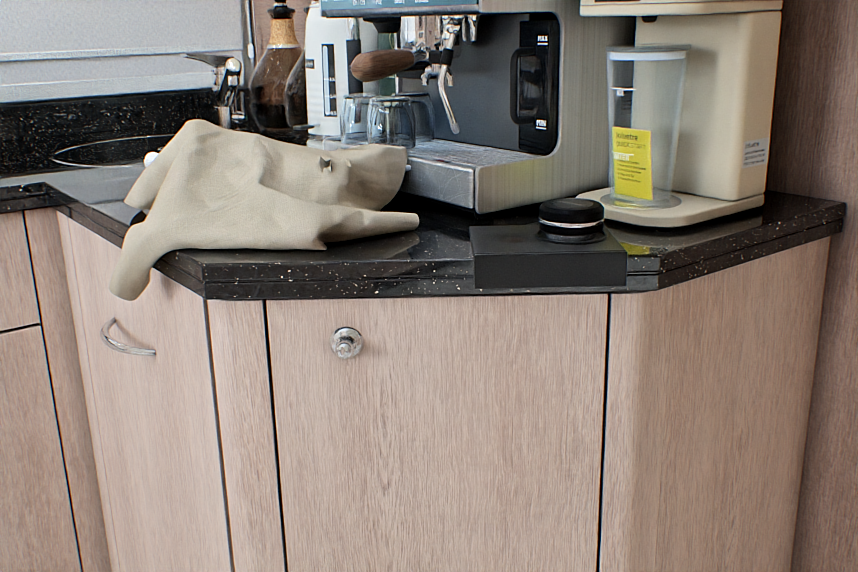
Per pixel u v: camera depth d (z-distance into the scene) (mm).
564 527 938
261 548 952
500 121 1106
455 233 937
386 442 911
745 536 1103
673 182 1022
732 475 1048
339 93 1449
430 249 876
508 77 1078
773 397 1066
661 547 986
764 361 1033
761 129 964
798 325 1063
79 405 1433
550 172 1019
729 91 937
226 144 995
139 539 1325
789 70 1064
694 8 852
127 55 1892
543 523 937
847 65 1006
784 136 1086
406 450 913
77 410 1433
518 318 868
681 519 999
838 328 1078
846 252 1051
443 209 1054
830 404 1107
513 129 1089
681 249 857
